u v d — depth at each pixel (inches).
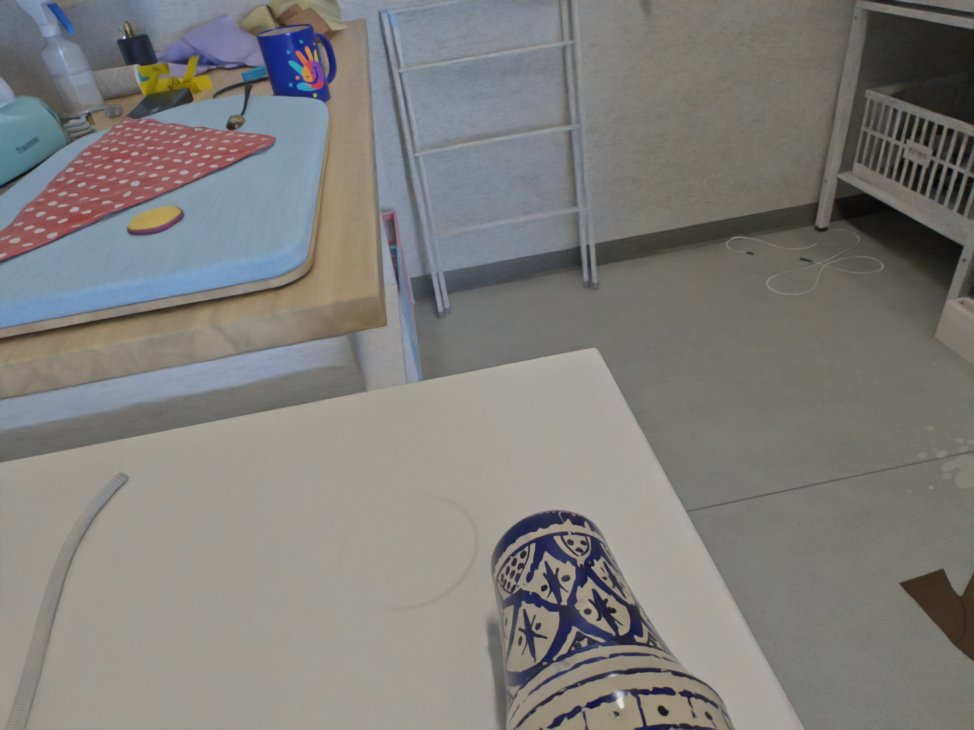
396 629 11.93
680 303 77.36
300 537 14.00
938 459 53.51
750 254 84.41
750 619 44.37
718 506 52.44
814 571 46.69
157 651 12.18
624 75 74.45
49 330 19.02
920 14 64.19
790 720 9.85
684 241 87.74
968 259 64.12
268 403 19.90
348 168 27.72
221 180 24.70
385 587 12.70
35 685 11.77
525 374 17.69
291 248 18.96
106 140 32.00
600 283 83.50
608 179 81.21
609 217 84.14
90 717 11.29
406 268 80.01
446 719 10.50
